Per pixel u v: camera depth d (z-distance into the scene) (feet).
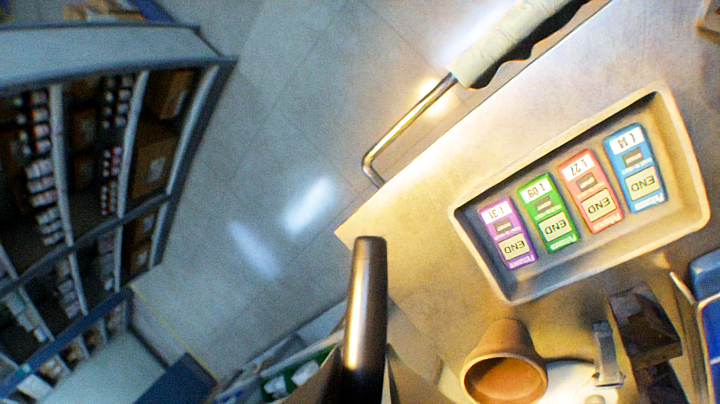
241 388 6.432
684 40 0.423
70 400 10.836
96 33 2.317
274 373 5.120
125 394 12.595
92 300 6.772
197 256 7.273
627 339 0.777
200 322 9.382
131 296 11.137
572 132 0.658
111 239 5.310
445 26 2.470
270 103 4.011
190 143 4.818
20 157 2.772
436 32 2.554
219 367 10.839
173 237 7.320
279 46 3.379
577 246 0.944
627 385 1.119
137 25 2.760
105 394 11.985
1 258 2.846
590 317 1.068
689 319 0.811
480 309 1.337
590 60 0.592
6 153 2.540
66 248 4.070
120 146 3.597
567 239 0.911
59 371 9.853
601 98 0.639
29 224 3.741
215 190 5.628
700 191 0.526
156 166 4.765
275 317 7.170
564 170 0.791
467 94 2.852
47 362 8.339
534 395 1.103
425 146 3.477
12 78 1.559
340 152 4.057
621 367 1.094
